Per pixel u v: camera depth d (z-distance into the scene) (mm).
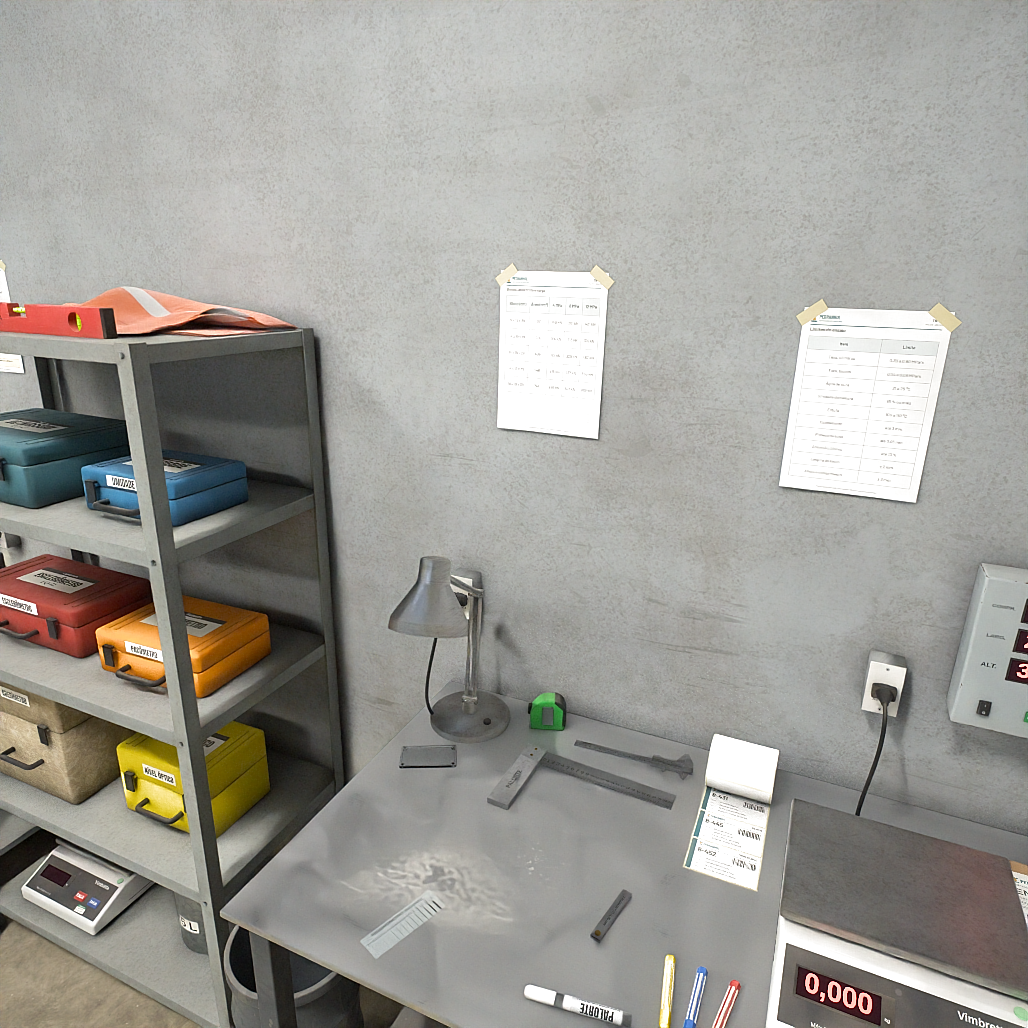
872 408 1139
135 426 1178
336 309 1503
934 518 1150
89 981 1864
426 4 1249
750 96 1089
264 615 1648
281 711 1940
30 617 1670
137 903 1954
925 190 1033
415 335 1443
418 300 1418
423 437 1504
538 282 1306
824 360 1148
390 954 988
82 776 1747
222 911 1049
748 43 1071
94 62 1579
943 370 1087
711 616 1353
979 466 1103
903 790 1297
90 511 1465
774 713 1357
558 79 1195
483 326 1377
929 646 1208
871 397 1135
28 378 1980
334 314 1508
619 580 1411
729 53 1084
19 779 1822
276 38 1384
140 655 1527
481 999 929
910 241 1058
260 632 1631
